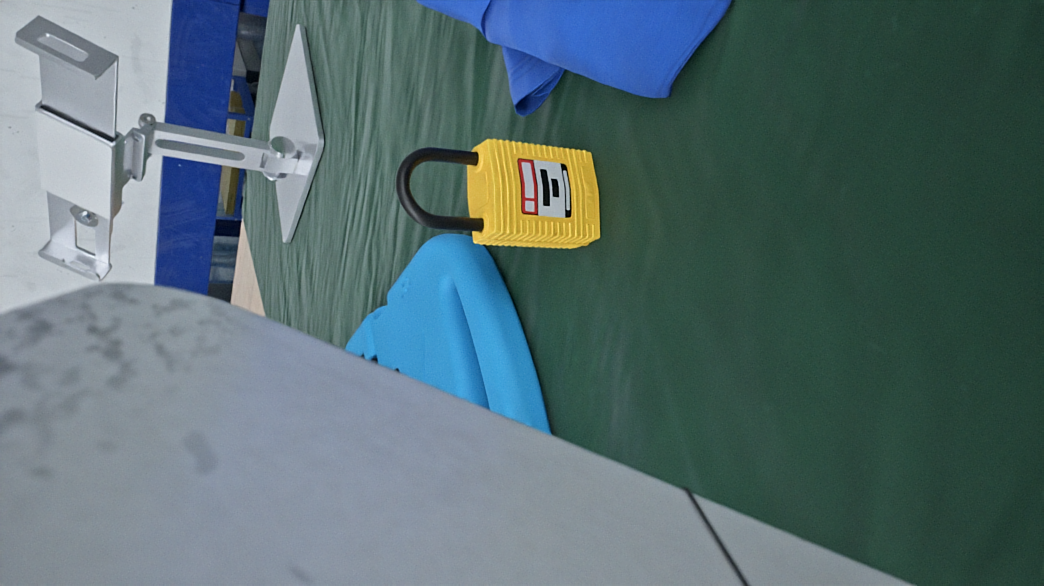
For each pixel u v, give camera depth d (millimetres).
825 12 184
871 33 173
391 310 401
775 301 196
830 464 181
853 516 175
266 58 819
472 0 317
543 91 293
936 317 158
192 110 2030
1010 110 146
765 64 200
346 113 546
